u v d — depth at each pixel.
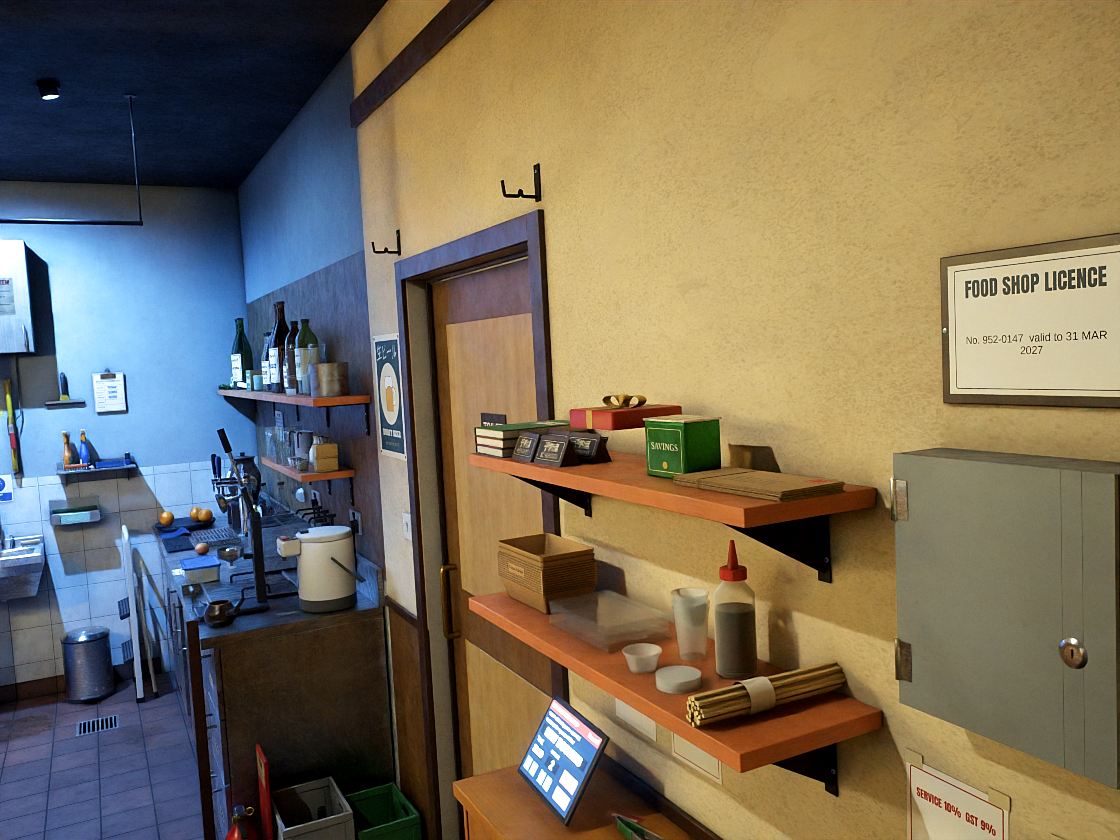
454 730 2.977
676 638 1.560
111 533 5.331
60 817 3.747
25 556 4.828
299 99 3.780
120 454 5.336
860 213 1.185
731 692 1.207
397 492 3.110
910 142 1.106
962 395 1.058
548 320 1.996
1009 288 0.993
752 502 1.132
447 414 2.845
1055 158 0.945
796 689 1.240
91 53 3.116
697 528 1.564
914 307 1.120
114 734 4.585
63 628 5.236
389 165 2.906
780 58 1.294
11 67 3.213
